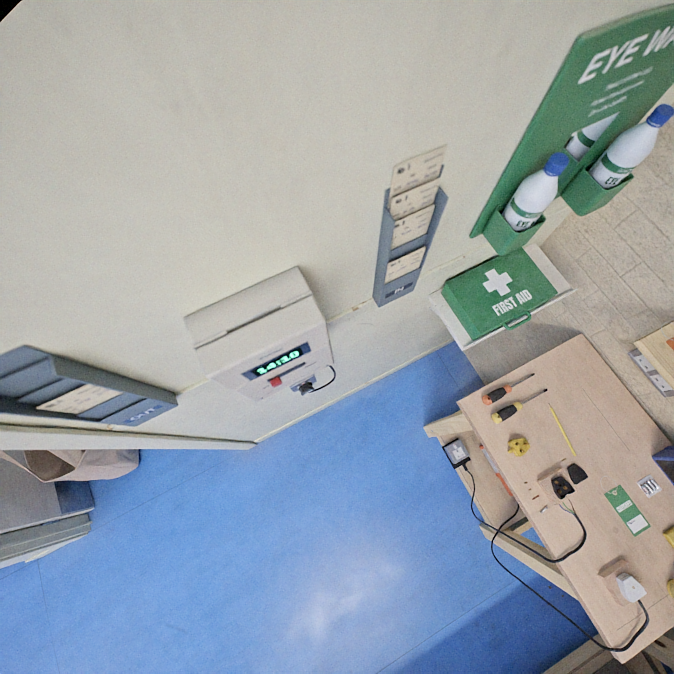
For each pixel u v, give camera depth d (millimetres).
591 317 1057
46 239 303
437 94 369
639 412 1018
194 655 1571
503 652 1564
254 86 273
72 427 646
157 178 301
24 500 1447
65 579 1673
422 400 1931
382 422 1894
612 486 954
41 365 433
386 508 1755
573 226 971
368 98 332
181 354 600
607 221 878
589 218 918
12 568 1690
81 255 333
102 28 207
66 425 628
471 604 1621
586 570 891
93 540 1723
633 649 840
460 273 967
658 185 745
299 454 1844
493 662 1553
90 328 429
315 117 322
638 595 834
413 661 1556
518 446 967
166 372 633
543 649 1568
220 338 490
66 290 361
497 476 1576
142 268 383
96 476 1606
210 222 372
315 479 1802
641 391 1017
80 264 341
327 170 388
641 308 901
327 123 334
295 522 1738
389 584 1648
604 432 1001
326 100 313
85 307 394
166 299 450
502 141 503
